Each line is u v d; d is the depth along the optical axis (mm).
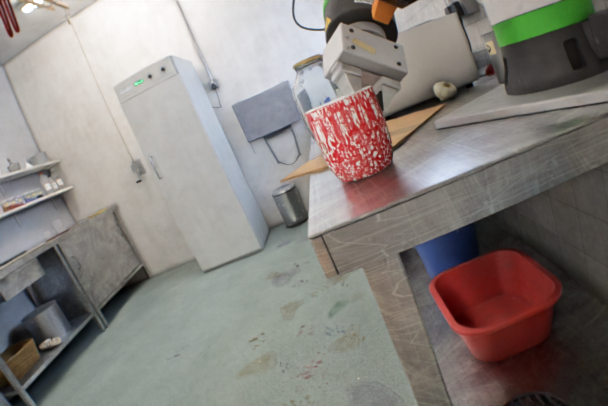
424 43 790
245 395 1597
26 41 3438
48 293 3100
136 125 3163
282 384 1575
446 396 386
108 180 3944
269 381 1630
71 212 4050
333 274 337
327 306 2054
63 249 3005
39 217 3548
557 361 849
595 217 914
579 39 382
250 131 3694
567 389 761
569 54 397
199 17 3500
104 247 3611
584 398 715
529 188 312
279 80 3647
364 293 2020
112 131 3806
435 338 1159
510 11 411
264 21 3503
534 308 867
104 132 3810
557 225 1153
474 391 897
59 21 3442
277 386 1575
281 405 1449
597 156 303
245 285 2829
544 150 303
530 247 1445
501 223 1690
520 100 422
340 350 1642
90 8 3474
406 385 1283
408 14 1747
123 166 3900
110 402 1940
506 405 792
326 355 1649
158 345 2429
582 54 384
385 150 428
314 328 1900
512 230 1582
